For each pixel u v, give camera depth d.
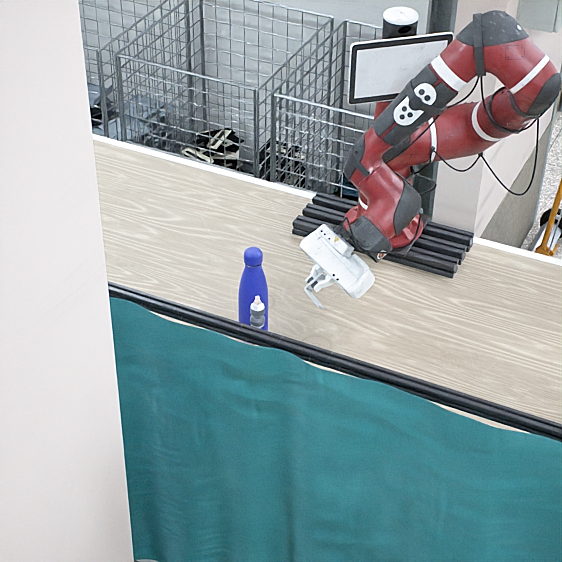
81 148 1.447
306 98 4.655
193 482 2.081
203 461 2.044
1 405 1.447
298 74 4.608
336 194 4.628
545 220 4.691
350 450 1.869
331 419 1.843
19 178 1.344
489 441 1.715
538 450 1.701
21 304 1.423
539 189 4.667
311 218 3.189
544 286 3.033
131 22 4.821
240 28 4.606
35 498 1.594
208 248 3.142
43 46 1.316
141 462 2.153
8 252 1.366
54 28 1.325
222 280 3.033
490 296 2.997
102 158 3.488
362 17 4.346
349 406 1.813
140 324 1.928
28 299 1.434
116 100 5.049
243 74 4.723
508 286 3.031
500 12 2.503
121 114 4.246
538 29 3.420
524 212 4.510
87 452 1.696
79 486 1.704
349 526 1.977
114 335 1.968
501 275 3.067
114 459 1.786
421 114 2.583
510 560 1.855
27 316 1.443
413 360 2.799
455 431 1.737
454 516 1.839
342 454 1.880
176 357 1.915
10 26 1.252
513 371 2.774
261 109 4.781
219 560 2.202
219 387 1.923
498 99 2.688
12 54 1.268
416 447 1.806
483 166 3.616
